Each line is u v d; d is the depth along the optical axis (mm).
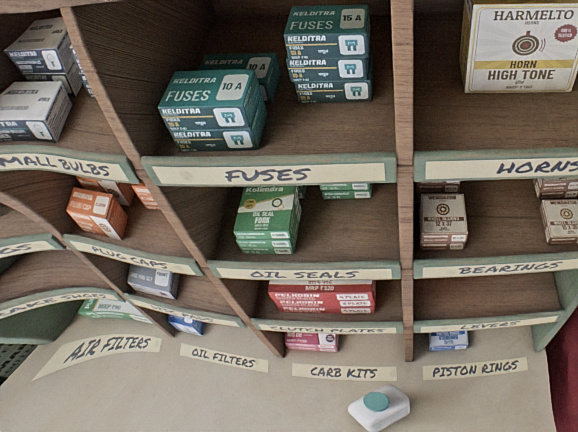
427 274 507
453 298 657
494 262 496
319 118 429
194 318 618
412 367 744
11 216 522
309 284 595
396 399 569
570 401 727
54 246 496
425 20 551
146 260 491
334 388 705
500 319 616
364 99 443
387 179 392
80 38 290
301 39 394
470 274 511
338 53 405
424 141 408
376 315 637
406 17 290
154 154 395
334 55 406
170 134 413
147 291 623
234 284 567
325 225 547
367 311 632
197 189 484
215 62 448
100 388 680
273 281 597
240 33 531
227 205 566
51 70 422
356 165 377
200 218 485
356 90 435
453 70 481
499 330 796
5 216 522
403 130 359
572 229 520
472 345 776
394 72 320
